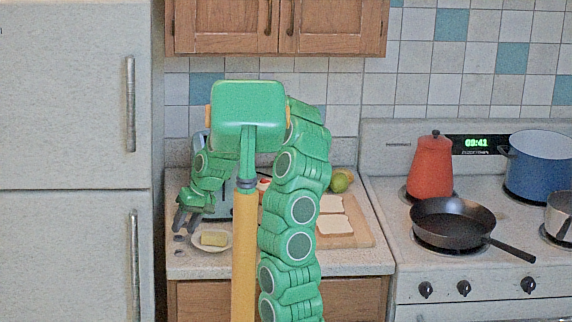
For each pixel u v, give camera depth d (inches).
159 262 132.10
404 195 122.53
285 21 106.92
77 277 97.87
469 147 127.06
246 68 121.97
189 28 105.99
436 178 118.95
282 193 88.95
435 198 116.71
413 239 112.28
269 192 90.56
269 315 90.61
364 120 125.28
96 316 100.00
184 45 106.71
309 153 89.22
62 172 93.00
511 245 112.39
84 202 94.55
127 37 88.33
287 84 123.20
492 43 124.31
